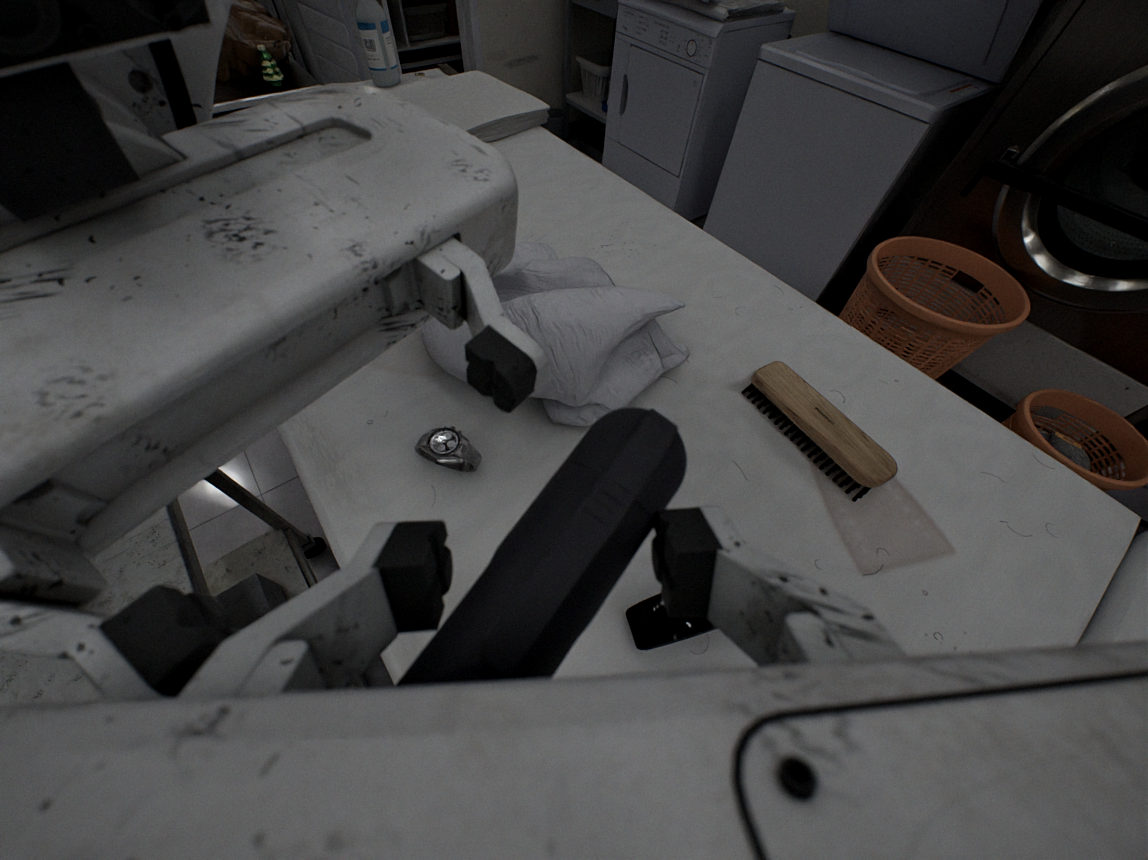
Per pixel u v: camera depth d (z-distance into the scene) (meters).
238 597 0.887
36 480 0.075
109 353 0.082
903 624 0.408
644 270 0.706
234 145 0.114
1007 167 1.132
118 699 0.067
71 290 0.087
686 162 2.020
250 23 0.808
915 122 1.322
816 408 0.500
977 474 0.509
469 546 0.432
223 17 0.087
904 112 1.329
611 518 0.081
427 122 0.133
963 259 1.305
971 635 0.405
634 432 0.088
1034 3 1.190
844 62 1.465
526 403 0.539
